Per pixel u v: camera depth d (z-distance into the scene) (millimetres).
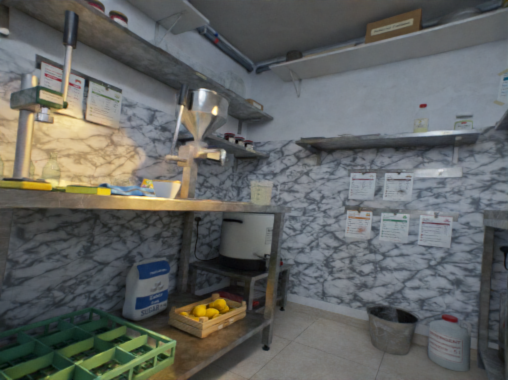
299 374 1254
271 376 1226
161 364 947
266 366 1297
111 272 1432
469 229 1541
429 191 1645
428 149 1661
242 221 1727
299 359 1374
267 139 2215
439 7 1613
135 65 1409
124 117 1427
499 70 1533
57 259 1224
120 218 1451
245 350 1424
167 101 1641
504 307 1296
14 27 1067
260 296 1939
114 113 1356
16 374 838
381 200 1771
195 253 1929
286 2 1623
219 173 2075
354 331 1729
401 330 1458
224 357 1349
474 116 1567
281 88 2183
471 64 1594
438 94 1658
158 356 1017
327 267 1912
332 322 1842
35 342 969
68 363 865
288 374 1248
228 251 1765
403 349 1478
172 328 1255
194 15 1465
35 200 529
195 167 1445
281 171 2134
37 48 1122
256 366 1292
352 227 1814
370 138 1589
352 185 1832
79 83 1221
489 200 1507
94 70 1295
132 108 1459
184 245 1750
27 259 1136
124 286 1499
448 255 1580
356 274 1816
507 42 1529
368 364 1374
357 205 1841
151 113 1556
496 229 1486
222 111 1377
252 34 1935
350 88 1916
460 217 1564
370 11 1658
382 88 1814
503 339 1295
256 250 1736
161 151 1631
